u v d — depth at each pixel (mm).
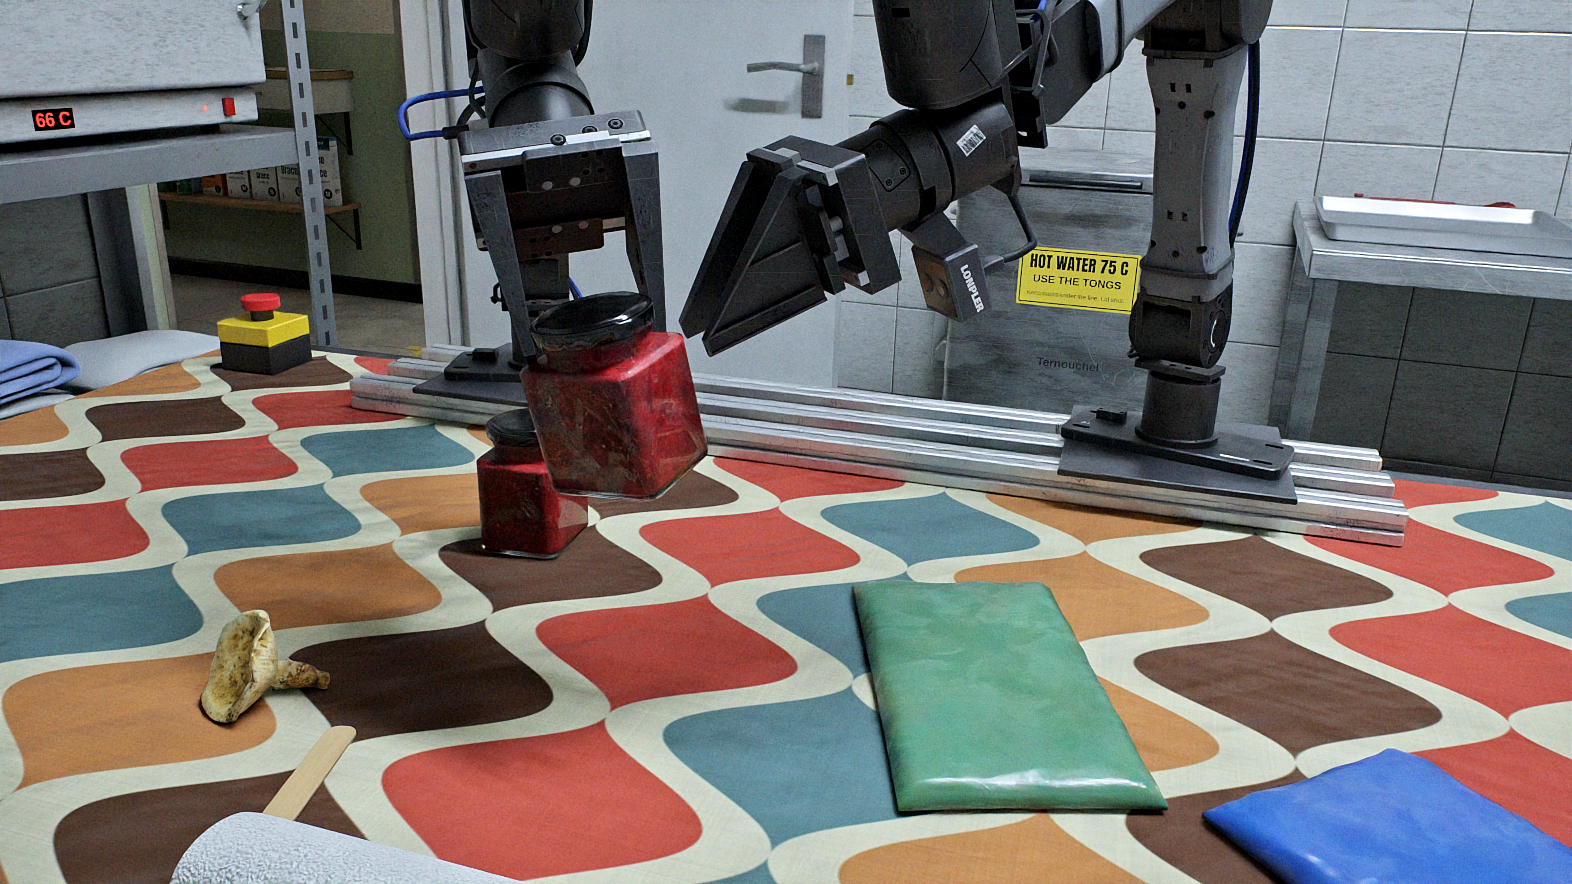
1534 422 2267
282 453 1078
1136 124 2350
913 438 1101
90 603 800
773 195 610
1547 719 708
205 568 854
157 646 749
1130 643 783
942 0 588
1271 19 2213
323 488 1002
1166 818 610
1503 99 2125
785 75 2291
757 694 713
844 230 616
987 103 644
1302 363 1866
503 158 621
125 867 557
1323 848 564
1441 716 709
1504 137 2142
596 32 2399
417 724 674
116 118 1374
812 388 1205
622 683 721
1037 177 1945
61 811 594
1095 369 2052
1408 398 2331
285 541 900
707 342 623
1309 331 1848
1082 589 857
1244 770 652
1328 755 667
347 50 4502
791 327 2448
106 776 622
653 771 638
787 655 757
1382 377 2335
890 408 1166
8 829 580
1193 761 659
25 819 587
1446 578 890
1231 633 800
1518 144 2138
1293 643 789
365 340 4182
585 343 590
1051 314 2050
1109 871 571
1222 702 717
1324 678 747
